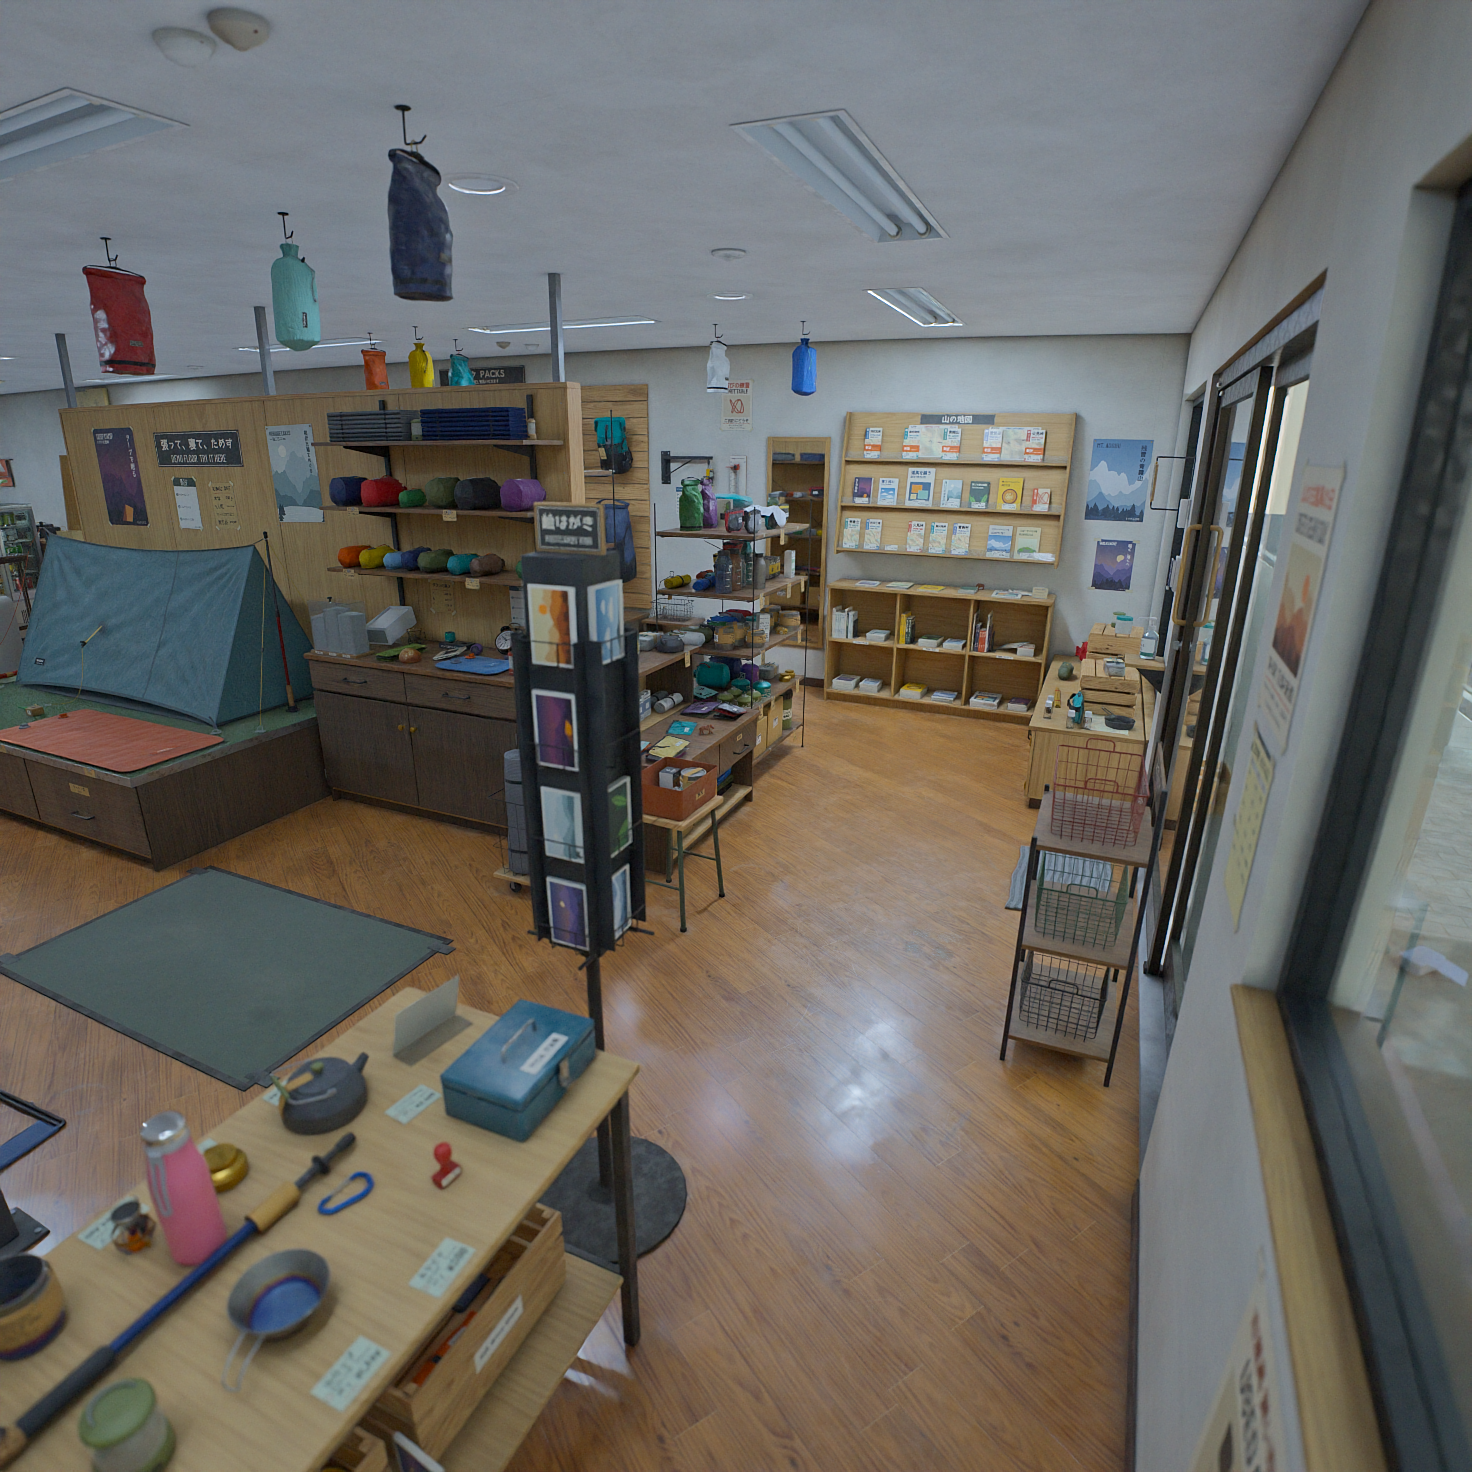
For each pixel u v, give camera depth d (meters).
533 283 3.841
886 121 1.884
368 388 5.461
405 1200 1.223
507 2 1.363
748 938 3.232
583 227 2.853
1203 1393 1.104
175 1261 1.109
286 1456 0.885
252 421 4.531
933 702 5.971
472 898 3.492
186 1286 1.051
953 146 2.032
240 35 1.378
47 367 6.997
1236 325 2.688
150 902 3.396
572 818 1.669
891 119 1.871
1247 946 1.341
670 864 3.609
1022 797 4.572
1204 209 2.466
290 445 4.465
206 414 4.659
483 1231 1.177
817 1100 2.421
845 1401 1.621
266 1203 1.168
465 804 4.019
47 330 4.898
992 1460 1.513
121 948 3.074
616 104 1.804
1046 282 3.654
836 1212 2.054
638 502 6.780
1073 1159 2.209
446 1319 1.544
